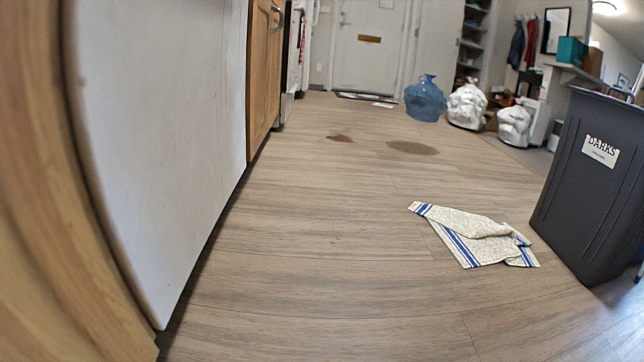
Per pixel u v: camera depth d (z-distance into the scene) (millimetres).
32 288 109
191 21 333
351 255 663
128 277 252
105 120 196
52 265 128
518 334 414
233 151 669
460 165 1338
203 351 385
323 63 3358
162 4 247
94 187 196
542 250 677
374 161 1270
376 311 504
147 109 267
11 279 90
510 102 2928
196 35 360
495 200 990
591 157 529
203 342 401
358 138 1593
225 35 492
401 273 609
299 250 667
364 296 541
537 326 421
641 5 1192
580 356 314
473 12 3377
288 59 1389
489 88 3378
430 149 1535
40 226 120
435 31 3121
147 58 247
